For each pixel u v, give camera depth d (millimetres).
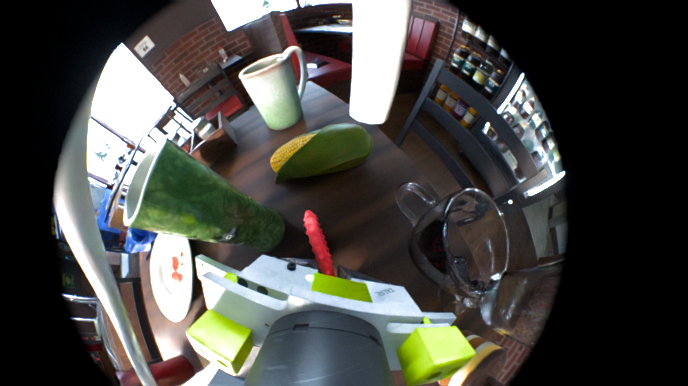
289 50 130
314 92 256
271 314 51
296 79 738
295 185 196
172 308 170
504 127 98
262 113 201
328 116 224
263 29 438
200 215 68
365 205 170
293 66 641
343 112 221
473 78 357
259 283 62
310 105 243
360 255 156
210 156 235
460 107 656
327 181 188
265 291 62
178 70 662
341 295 52
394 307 59
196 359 151
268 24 363
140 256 255
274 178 207
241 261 183
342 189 181
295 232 178
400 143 450
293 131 228
